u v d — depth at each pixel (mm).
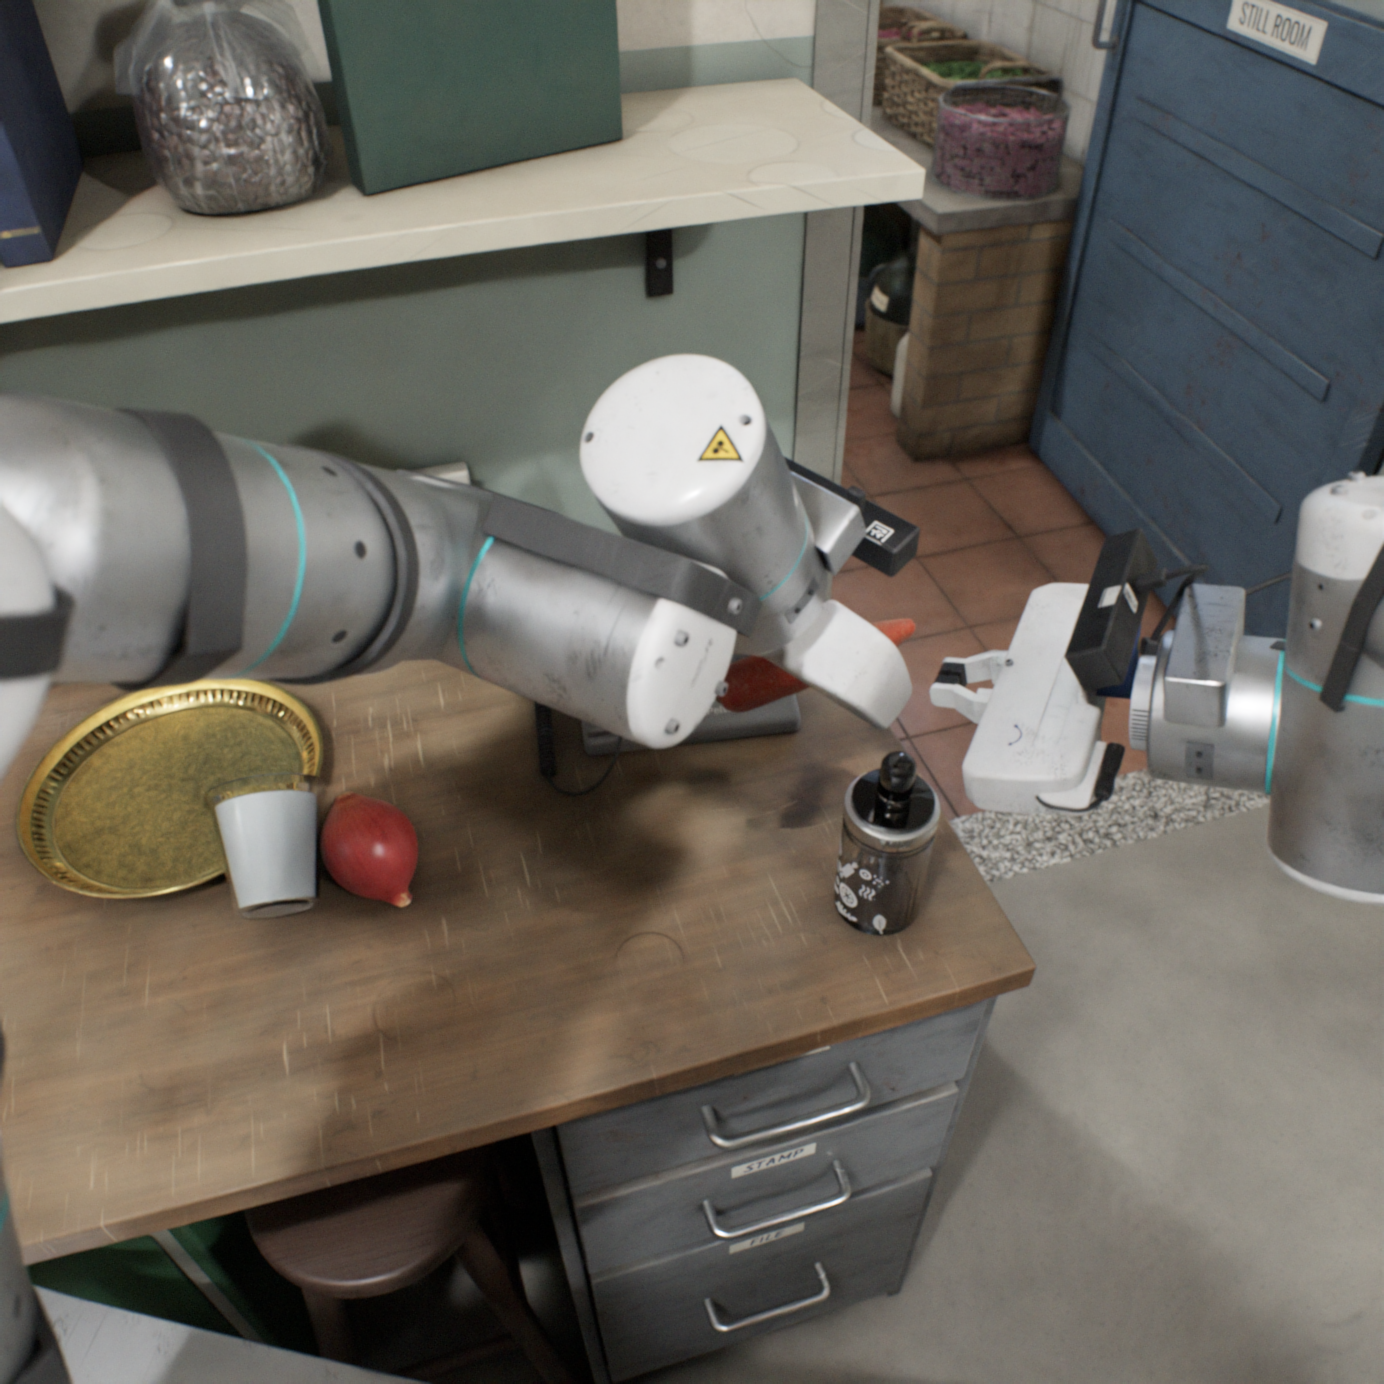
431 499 563
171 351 900
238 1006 799
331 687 1047
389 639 511
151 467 395
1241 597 695
